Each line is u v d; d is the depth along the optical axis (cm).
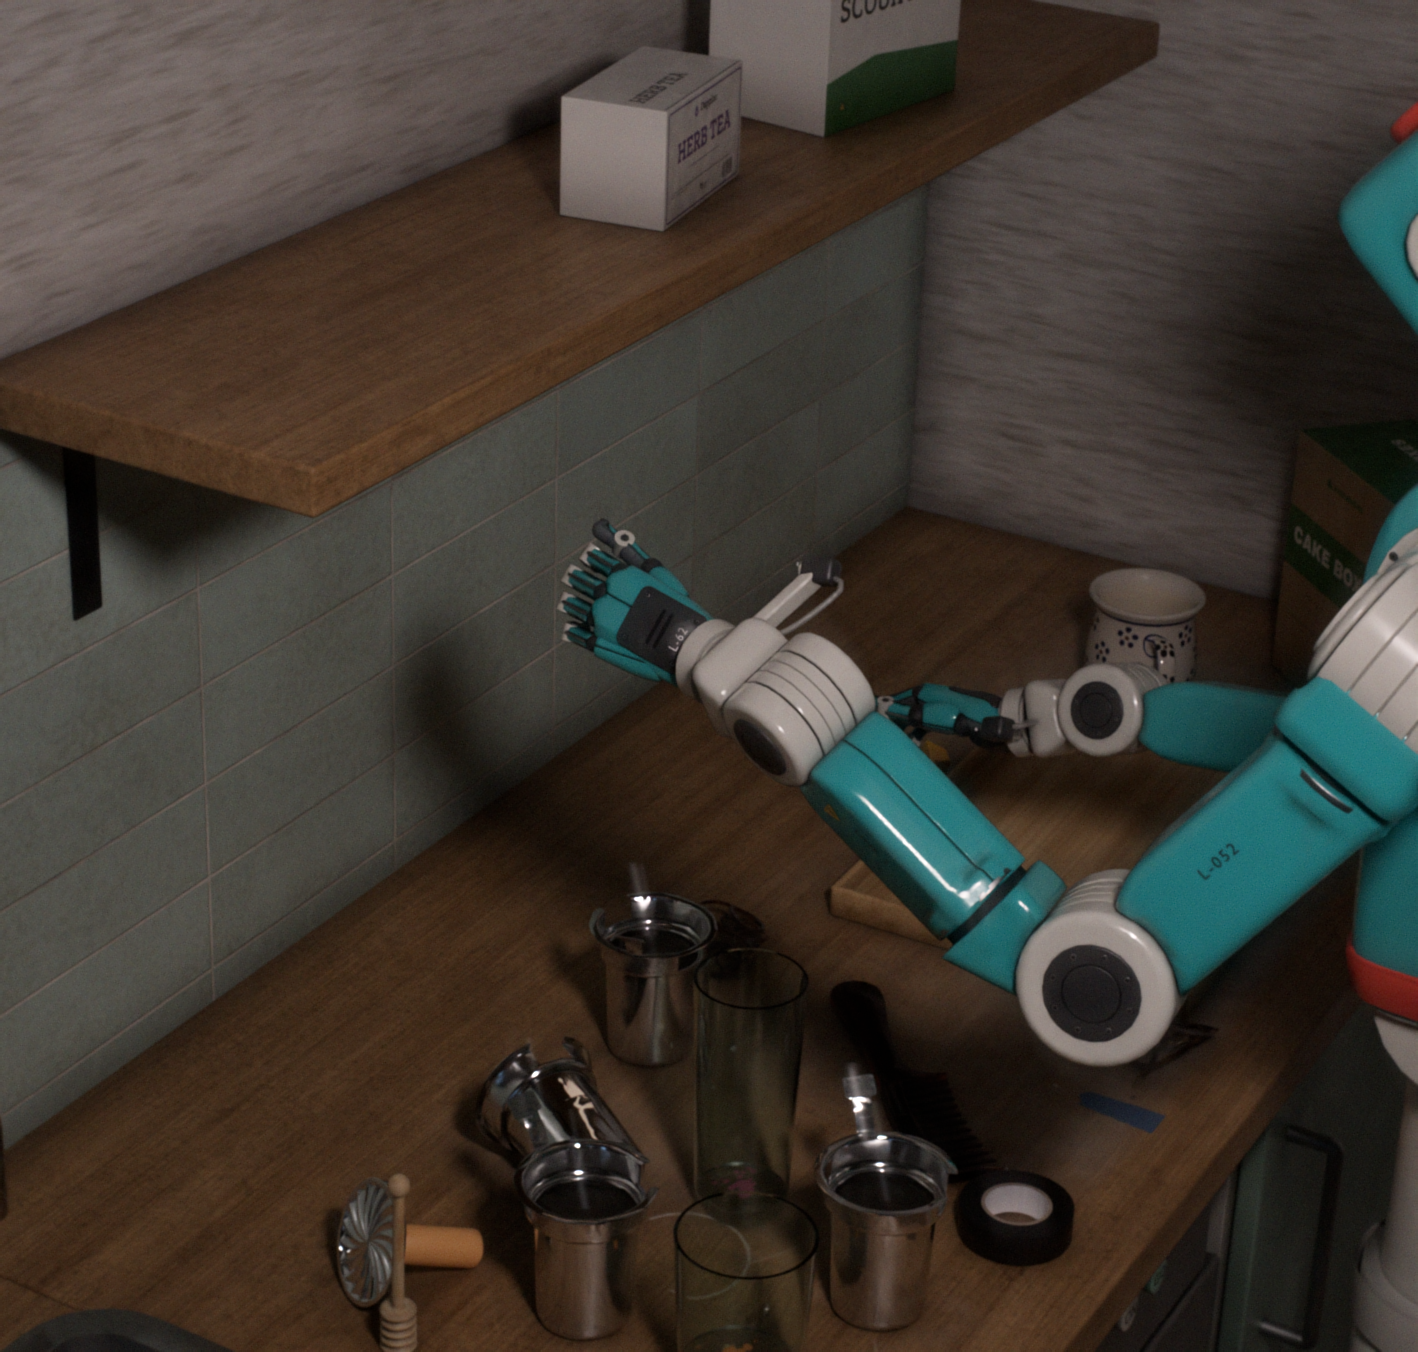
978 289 271.1
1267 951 215.6
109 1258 180.8
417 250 191.0
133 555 186.5
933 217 270.8
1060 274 266.6
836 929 216.2
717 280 192.8
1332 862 152.4
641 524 239.9
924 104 222.7
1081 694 199.4
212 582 194.0
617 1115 195.4
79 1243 182.0
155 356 173.7
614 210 196.3
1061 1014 158.2
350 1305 177.8
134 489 185.0
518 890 219.3
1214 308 260.5
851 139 214.6
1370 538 237.8
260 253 189.5
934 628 259.4
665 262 190.7
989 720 197.7
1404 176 151.8
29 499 177.0
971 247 270.0
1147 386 266.2
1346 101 248.4
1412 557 154.1
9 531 176.2
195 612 193.2
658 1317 177.8
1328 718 150.0
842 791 160.2
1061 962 157.5
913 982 210.5
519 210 198.5
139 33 176.7
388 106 199.2
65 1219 183.9
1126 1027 157.1
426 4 200.1
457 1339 175.4
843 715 161.4
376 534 208.5
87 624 184.3
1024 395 272.5
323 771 210.0
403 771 218.8
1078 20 244.7
